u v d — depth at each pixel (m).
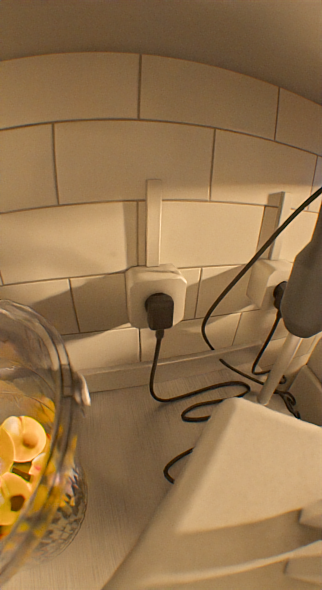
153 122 0.231
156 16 0.110
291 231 0.362
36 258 0.282
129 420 0.383
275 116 0.250
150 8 0.099
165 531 0.092
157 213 0.285
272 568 0.067
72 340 0.368
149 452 0.333
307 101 0.241
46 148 0.216
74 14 0.097
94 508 0.246
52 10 0.087
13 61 0.147
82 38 0.136
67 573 0.160
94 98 0.199
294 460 0.123
